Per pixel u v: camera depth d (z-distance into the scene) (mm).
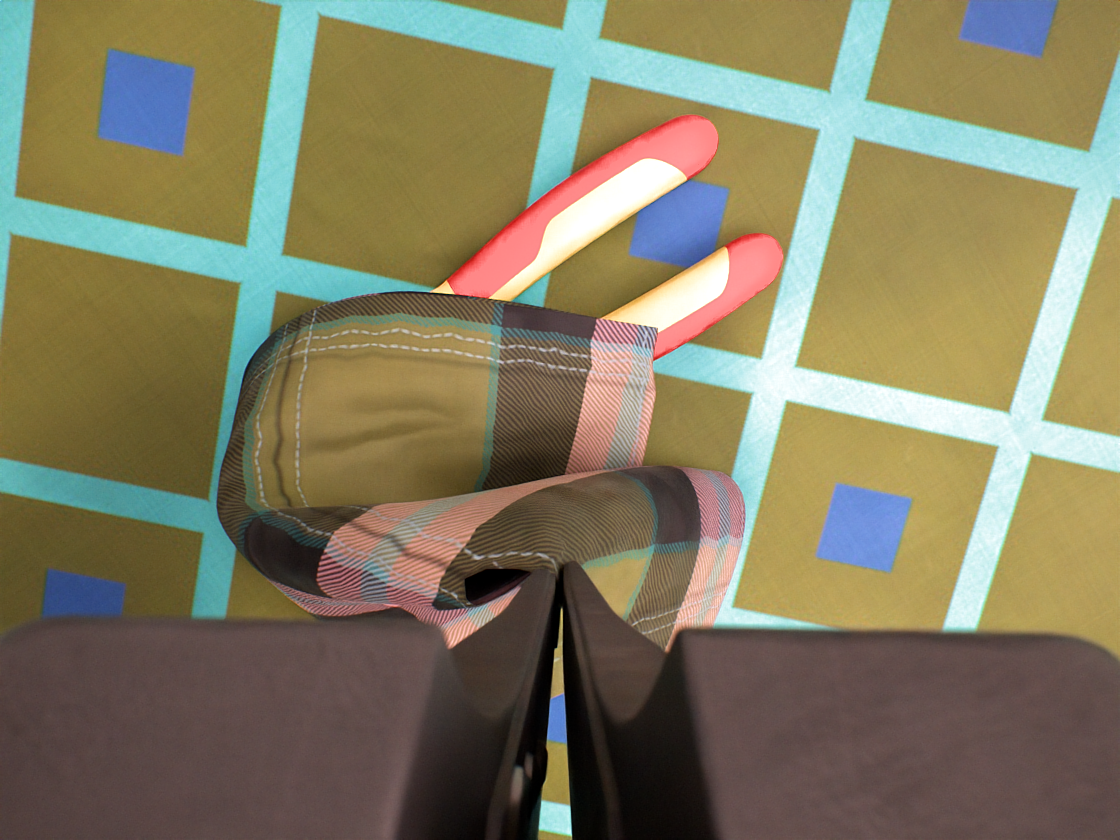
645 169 202
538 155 216
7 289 221
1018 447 230
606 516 154
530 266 205
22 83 212
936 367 226
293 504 182
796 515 233
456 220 219
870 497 232
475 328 200
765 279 209
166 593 235
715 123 215
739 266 207
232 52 211
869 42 212
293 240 219
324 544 157
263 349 213
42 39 210
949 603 237
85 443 228
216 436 228
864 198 218
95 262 220
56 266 220
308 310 222
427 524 150
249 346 224
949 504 232
